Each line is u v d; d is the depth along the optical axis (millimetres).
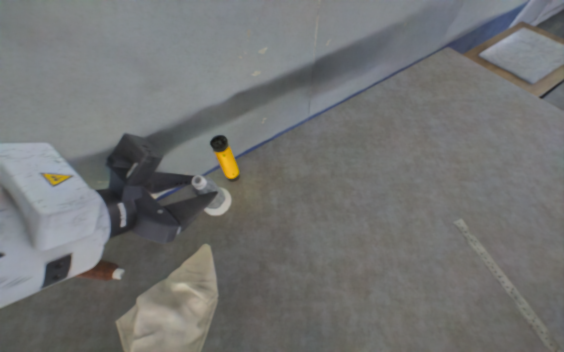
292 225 574
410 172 640
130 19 519
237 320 478
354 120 736
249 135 1048
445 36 1401
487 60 1322
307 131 718
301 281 511
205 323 476
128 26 525
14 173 181
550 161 648
